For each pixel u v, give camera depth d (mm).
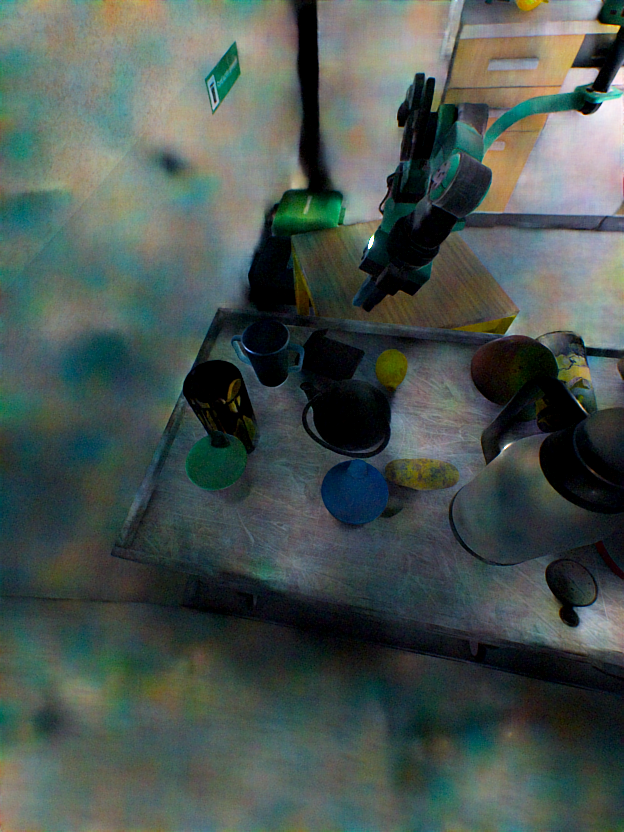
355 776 135
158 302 798
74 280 558
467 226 2251
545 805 147
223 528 481
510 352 455
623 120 1678
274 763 133
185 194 855
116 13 586
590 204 1991
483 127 342
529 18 1470
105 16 565
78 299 570
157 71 702
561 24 1438
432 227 340
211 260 1045
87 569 670
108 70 581
